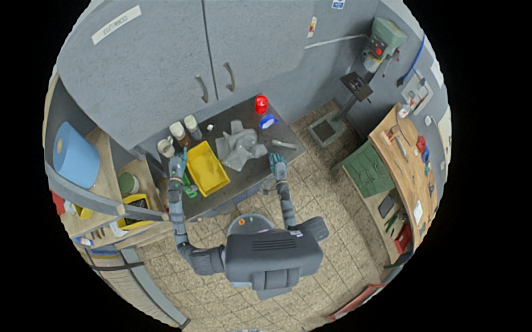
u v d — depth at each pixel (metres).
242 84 0.643
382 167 1.126
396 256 1.106
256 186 1.293
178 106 0.550
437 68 0.528
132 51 0.305
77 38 0.156
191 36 0.372
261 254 0.260
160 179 1.326
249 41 0.485
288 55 0.635
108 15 0.188
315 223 0.489
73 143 0.364
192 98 0.559
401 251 1.055
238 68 0.561
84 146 0.437
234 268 0.236
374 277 1.172
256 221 1.493
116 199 0.470
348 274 1.316
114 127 0.436
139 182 0.903
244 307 1.195
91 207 0.309
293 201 1.781
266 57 0.585
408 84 1.101
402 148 1.043
